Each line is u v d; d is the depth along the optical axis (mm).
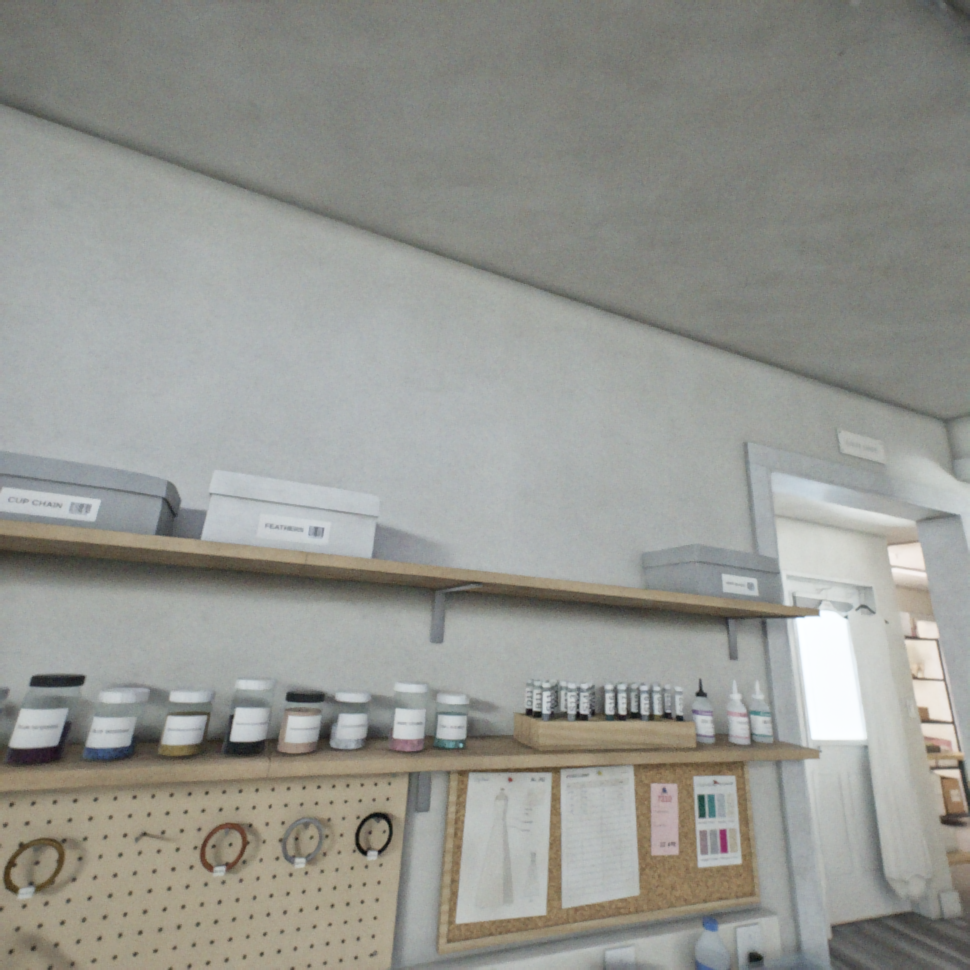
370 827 942
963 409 2027
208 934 821
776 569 1253
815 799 3324
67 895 773
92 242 1045
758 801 1316
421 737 909
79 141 1086
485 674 1127
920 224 1192
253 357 1109
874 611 3878
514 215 1227
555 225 1249
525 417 1342
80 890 779
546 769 1112
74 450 942
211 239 1140
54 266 1007
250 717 821
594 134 1023
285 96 989
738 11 819
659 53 880
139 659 900
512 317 1410
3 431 909
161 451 995
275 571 963
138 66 956
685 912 1147
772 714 1401
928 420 2092
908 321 1527
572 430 1390
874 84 912
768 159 1055
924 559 2059
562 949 1014
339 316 1211
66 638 870
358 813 941
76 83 995
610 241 1288
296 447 1095
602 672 1239
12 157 1029
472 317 1358
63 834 787
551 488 1317
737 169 1080
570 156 1071
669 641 1336
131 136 1093
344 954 881
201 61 939
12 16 894
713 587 1159
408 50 898
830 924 3129
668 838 1179
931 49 858
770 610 1183
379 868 932
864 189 1111
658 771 1213
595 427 1424
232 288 1130
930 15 815
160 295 1068
